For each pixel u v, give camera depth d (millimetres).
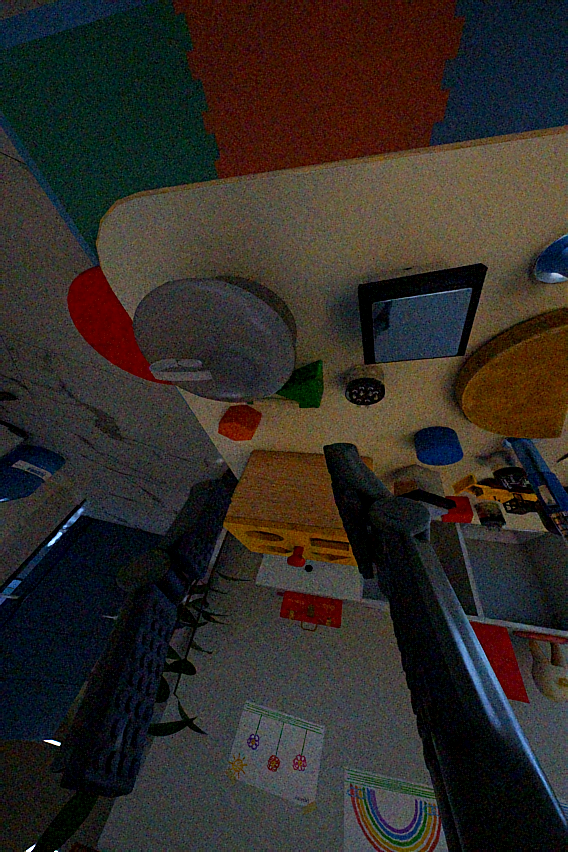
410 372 240
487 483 360
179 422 1194
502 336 193
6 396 1201
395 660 1104
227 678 1113
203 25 361
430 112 391
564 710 958
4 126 478
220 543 3342
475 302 133
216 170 479
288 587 1078
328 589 1058
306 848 804
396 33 344
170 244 183
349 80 379
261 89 398
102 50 391
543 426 233
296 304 204
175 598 85
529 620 1142
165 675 3926
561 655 932
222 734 996
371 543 95
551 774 860
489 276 170
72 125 461
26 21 383
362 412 293
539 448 296
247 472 362
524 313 185
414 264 171
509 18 325
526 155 127
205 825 852
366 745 942
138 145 468
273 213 160
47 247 645
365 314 146
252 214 162
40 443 1632
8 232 630
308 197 152
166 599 80
